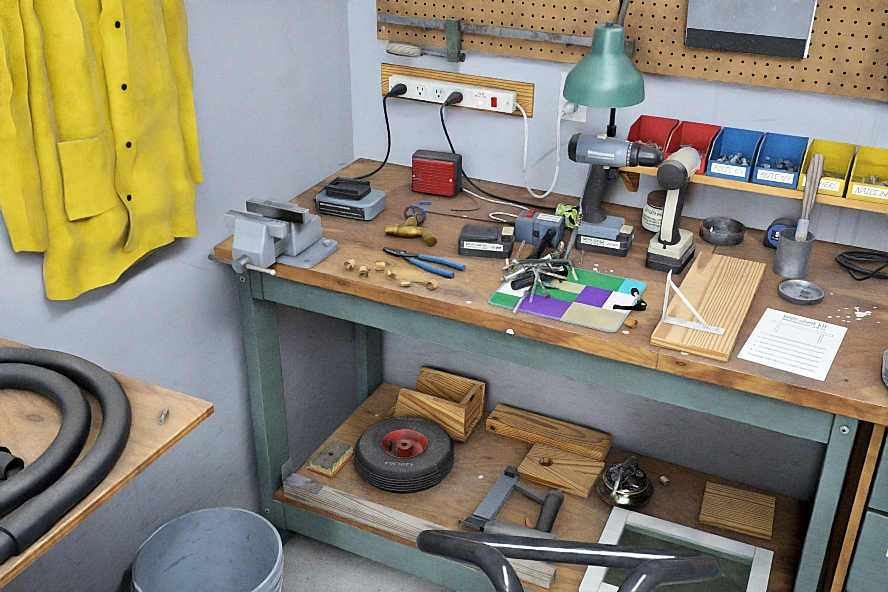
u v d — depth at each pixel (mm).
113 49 1602
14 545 1113
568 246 2031
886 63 1922
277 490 2448
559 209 2175
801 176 1966
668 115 2186
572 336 1791
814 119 2052
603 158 1993
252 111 2164
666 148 2073
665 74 2123
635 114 2219
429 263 2038
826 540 1775
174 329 2077
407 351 2840
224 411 2318
